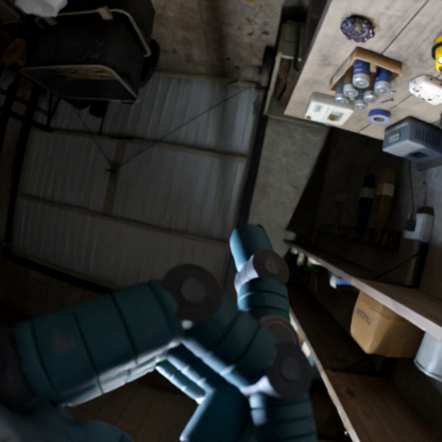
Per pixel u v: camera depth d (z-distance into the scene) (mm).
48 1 840
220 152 2153
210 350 101
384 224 906
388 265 892
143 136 2216
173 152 2193
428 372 410
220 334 100
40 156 2313
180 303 101
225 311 107
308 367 102
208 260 2189
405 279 766
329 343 933
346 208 1437
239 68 1900
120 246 2265
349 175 1474
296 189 2034
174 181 2199
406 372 621
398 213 891
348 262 1124
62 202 2293
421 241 699
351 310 1102
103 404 1586
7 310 2066
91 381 79
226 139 2145
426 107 507
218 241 2125
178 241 2210
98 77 1449
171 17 1391
